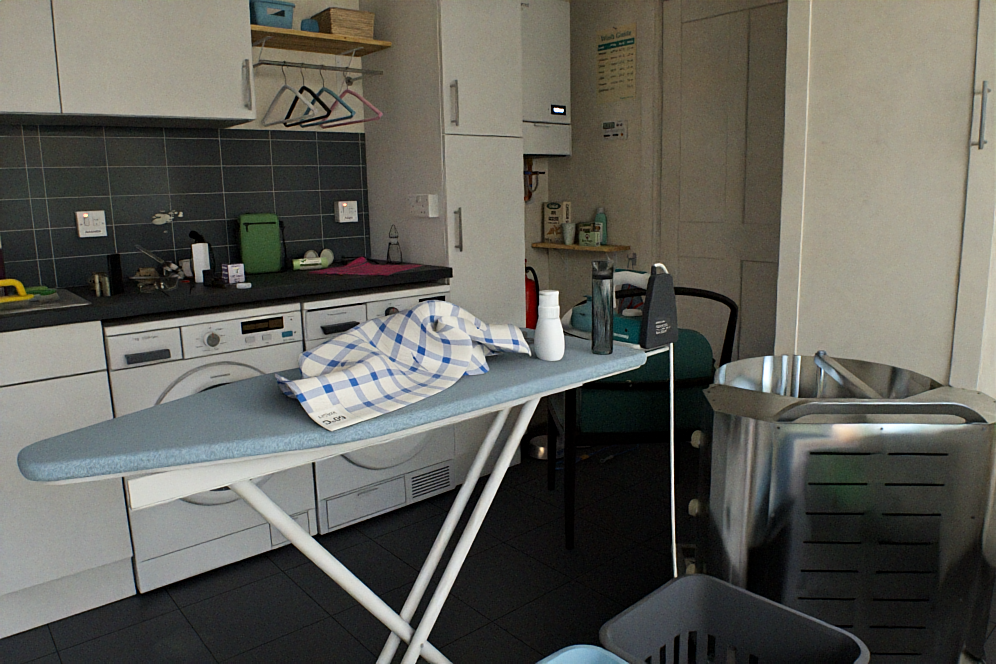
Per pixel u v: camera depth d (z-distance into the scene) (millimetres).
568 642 1959
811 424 1411
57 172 2388
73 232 2446
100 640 1981
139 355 2074
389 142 3008
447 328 1156
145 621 2077
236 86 2433
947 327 1958
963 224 1891
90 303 2029
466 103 2759
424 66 2748
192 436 907
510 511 2791
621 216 3561
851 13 2034
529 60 3314
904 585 1450
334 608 2145
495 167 2895
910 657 1479
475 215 2860
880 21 1976
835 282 2190
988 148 1811
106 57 2156
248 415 992
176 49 2288
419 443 2762
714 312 3276
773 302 3043
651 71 3284
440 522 2709
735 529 1517
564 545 2510
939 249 1947
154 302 2080
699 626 1442
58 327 1942
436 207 2798
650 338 1373
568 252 3876
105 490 2076
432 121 2757
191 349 2198
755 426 1451
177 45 2288
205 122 2509
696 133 3216
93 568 2125
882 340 2103
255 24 2570
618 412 2416
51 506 1983
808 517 1448
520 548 2496
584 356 1304
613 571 2327
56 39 2060
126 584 2196
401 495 2795
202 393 1109
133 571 2231
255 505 1042
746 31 2945
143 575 2192
